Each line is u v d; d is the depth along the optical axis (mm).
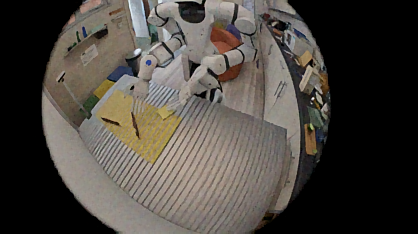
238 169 484
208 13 399
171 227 271
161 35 2705
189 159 539
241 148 540
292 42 863
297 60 851
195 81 524
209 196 411
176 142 601
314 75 402
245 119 640
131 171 506
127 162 537
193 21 469
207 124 649
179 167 517
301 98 524
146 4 2930
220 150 562
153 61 529
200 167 509
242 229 244
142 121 691
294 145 463
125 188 441
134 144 600
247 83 1933
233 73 1833
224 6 347
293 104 634
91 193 188
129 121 698
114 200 264
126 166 532
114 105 796
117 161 541
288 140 569
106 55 1524
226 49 1773
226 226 286
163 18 534
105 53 1489
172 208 383
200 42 554
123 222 158
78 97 1253
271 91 1344
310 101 489
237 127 617
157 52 533
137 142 608
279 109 925
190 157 545
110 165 528
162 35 2681
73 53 931
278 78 1112
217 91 1222
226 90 1865
